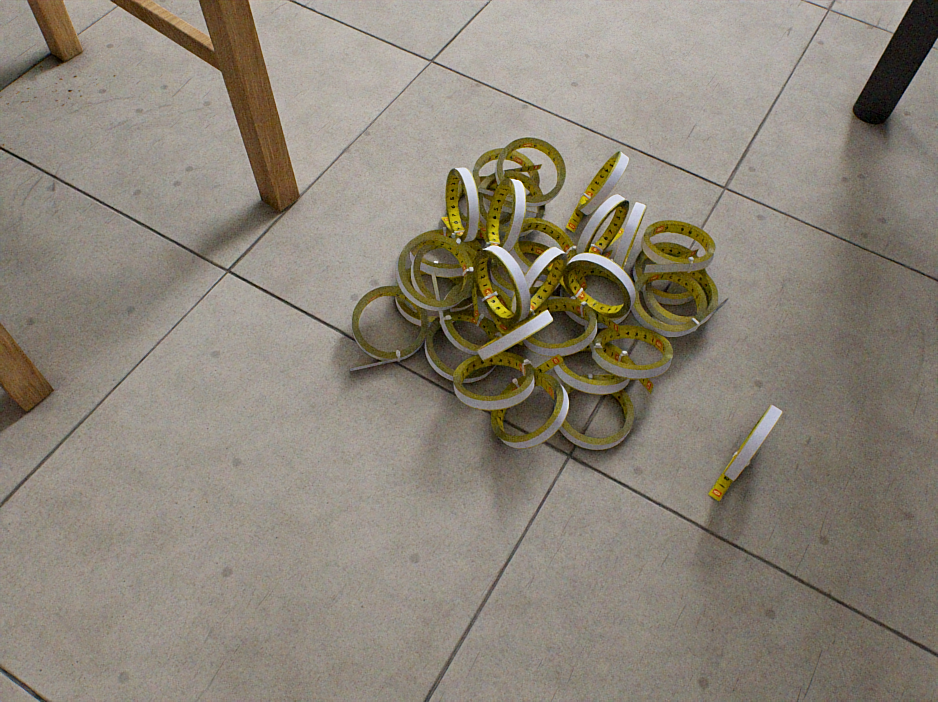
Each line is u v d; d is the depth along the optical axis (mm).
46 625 751
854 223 1058
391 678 740
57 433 853
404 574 791
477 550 807
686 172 1096
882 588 804
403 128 1114
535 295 935
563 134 1121
